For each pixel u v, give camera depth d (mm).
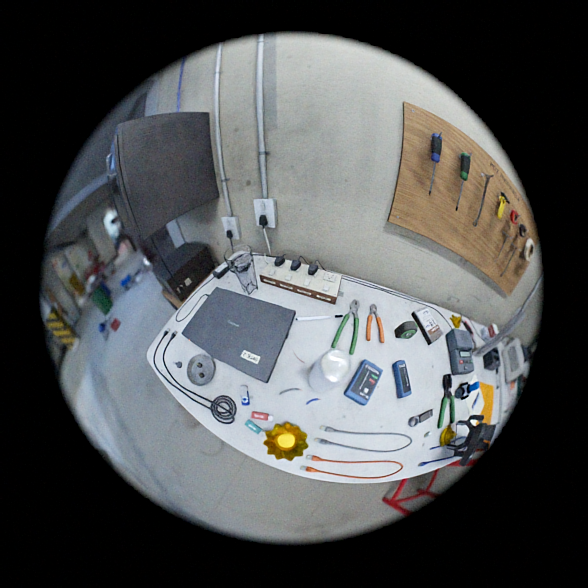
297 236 622
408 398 240
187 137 268
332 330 420
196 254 797
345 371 202
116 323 1077
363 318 443
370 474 107
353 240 526
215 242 877
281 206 547
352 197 414
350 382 298
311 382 279
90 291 808
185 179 388
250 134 341
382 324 421
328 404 273
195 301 502
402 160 233
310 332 418
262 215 549
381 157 271
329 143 306
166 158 255
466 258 276
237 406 267
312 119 253
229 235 690
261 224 571
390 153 246
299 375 331
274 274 538
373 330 409
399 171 265
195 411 236
